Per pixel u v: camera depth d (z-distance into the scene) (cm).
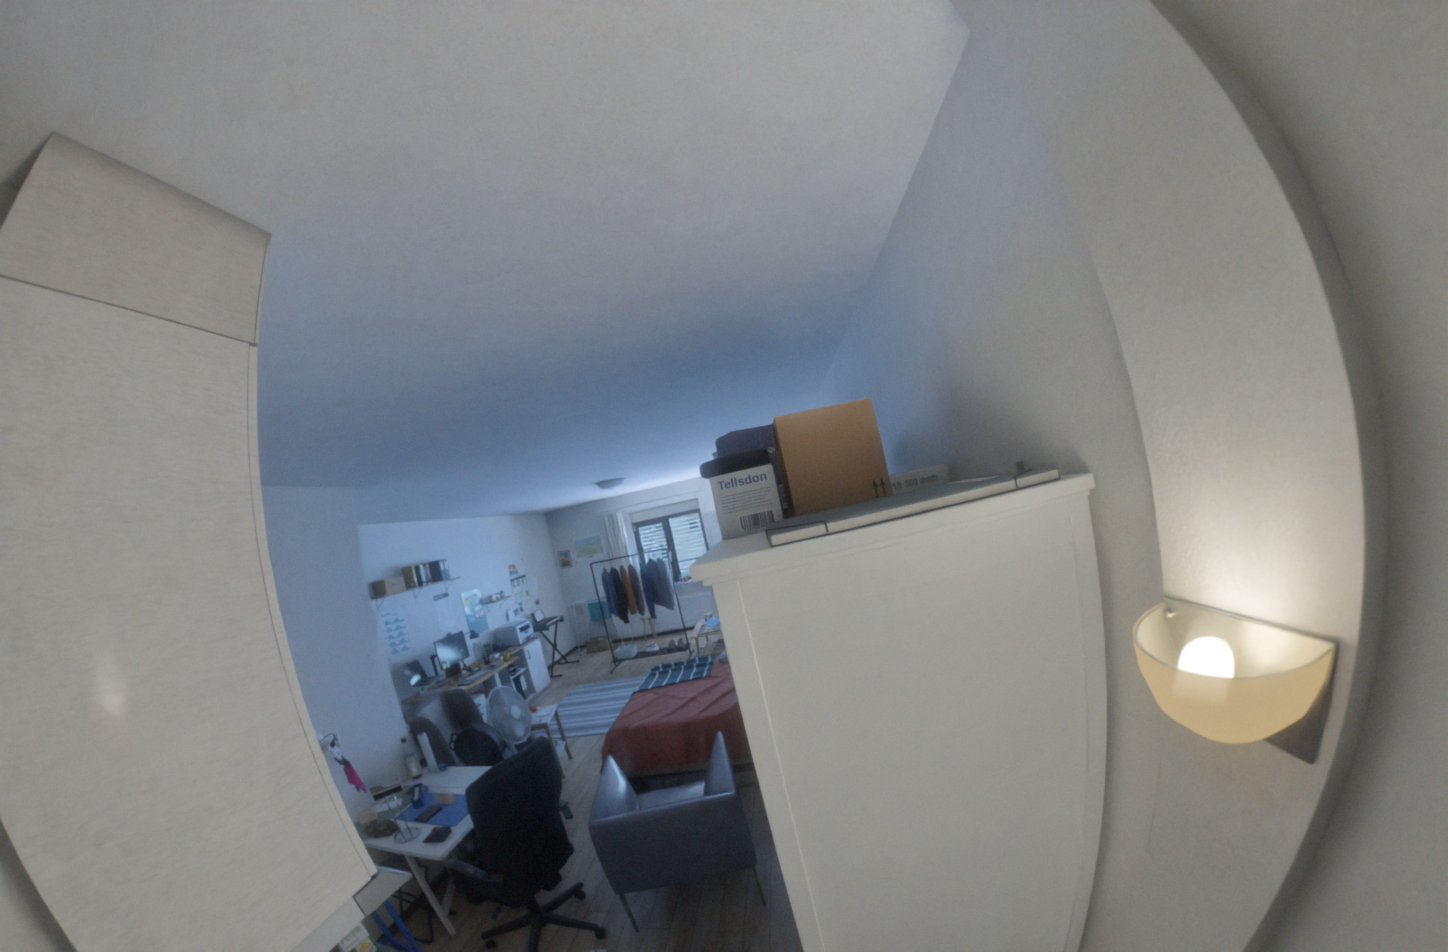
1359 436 13.5
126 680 19.7
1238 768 25.5
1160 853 35.0
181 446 35.6
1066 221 48.5
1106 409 52.2
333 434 151.4
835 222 104.9
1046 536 58.7
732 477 94.7
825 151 77.3
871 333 156.3
